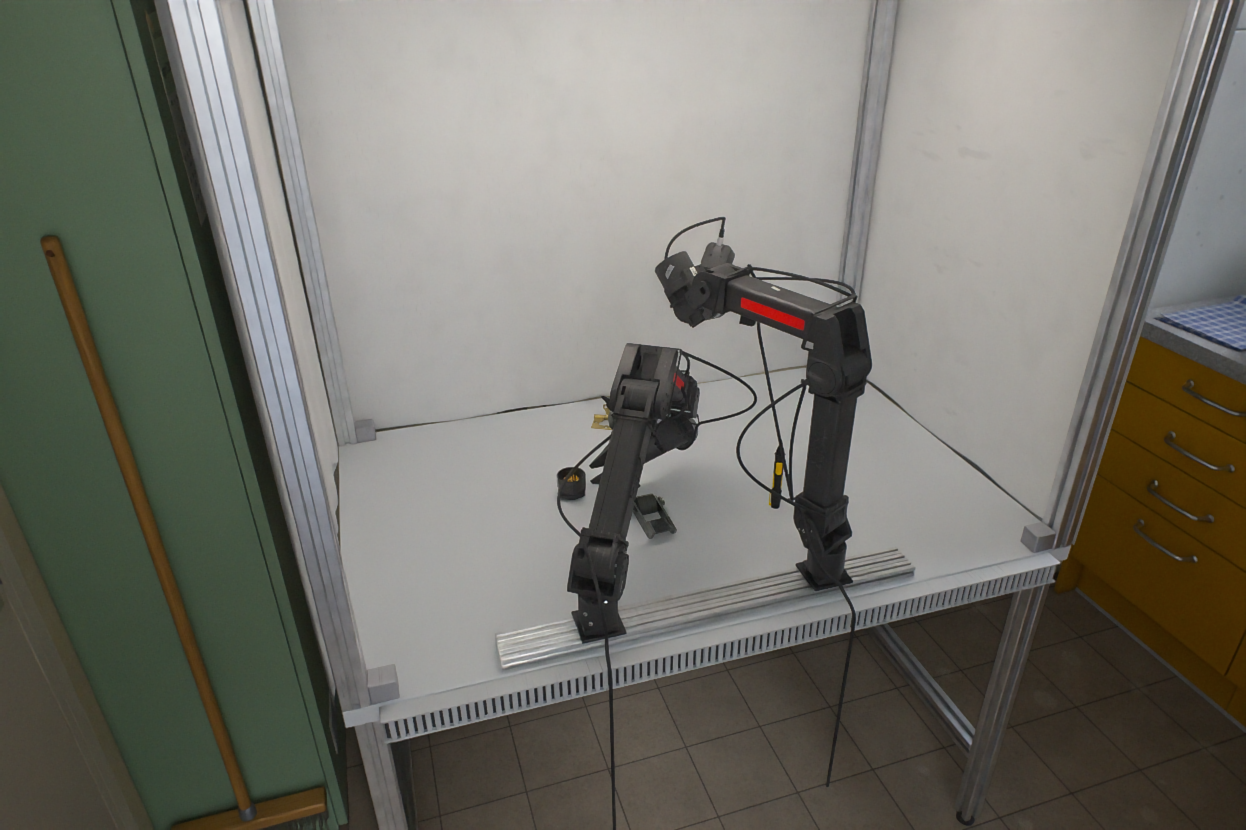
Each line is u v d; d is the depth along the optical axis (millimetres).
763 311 1273
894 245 1886
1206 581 2053
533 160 1706
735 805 1925
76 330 1202
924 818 1891
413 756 2052
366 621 1345
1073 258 1401
